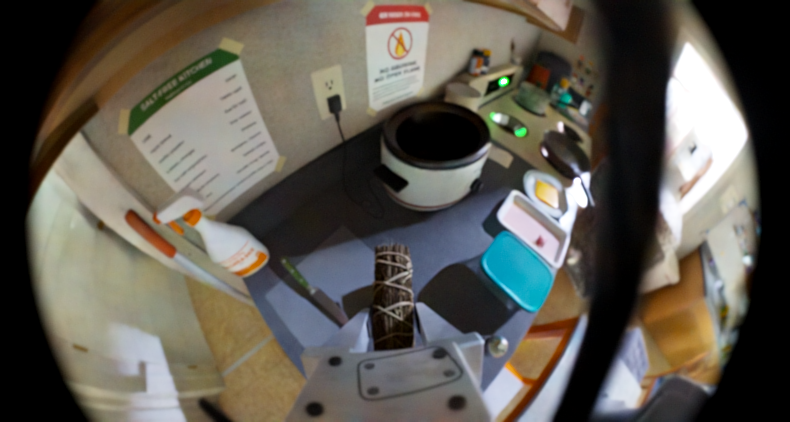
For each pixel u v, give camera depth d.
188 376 0.575
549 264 0.437
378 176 0.426
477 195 0.550
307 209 0.515
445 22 0.430
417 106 0.504
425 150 0.564
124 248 0.584
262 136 0.335
